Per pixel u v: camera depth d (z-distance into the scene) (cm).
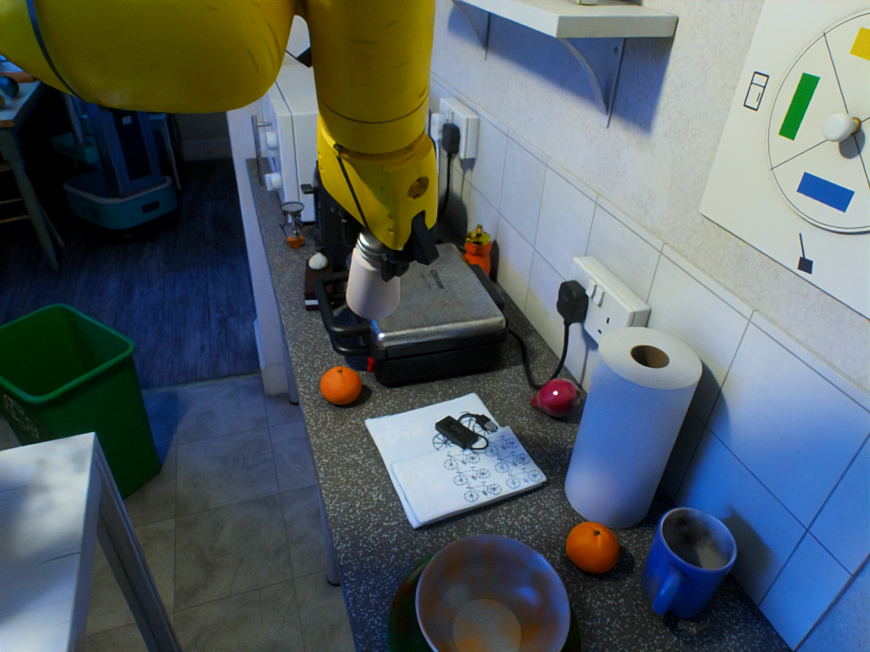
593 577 68.4
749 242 59.9
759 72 55.8
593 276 81.7
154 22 26.8
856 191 48.4
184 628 151.3
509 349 103.2
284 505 183.4
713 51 61.2
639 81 72.6
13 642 60.7
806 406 56.2
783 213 55.7
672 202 70.5
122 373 164.2
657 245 73.0
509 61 103.7
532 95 97.9
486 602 63.9
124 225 307.7
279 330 208.6
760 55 55.4
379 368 91.2
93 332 175.1
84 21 26.8
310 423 86.5
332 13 31.2
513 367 99.2
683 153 67.5
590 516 74.2
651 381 61.8
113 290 276.6
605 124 79.8
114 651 146.0
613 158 80.0
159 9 26.5
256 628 152.1
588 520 74.8
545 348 103.9
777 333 58.1
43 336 179.0
